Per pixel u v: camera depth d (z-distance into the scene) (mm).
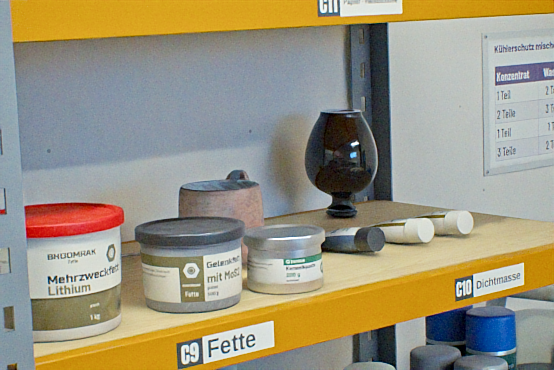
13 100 1083
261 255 1350
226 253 1283
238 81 1807
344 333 1348
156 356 1203
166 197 1750
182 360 1221
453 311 1719
